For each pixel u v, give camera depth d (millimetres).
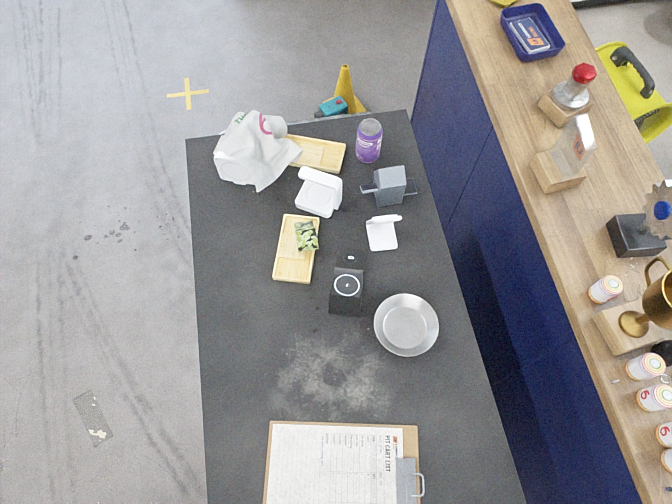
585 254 1239
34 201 2351
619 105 1439
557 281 1230
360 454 1036
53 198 2359
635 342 1096
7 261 2221
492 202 1548
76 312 2124
